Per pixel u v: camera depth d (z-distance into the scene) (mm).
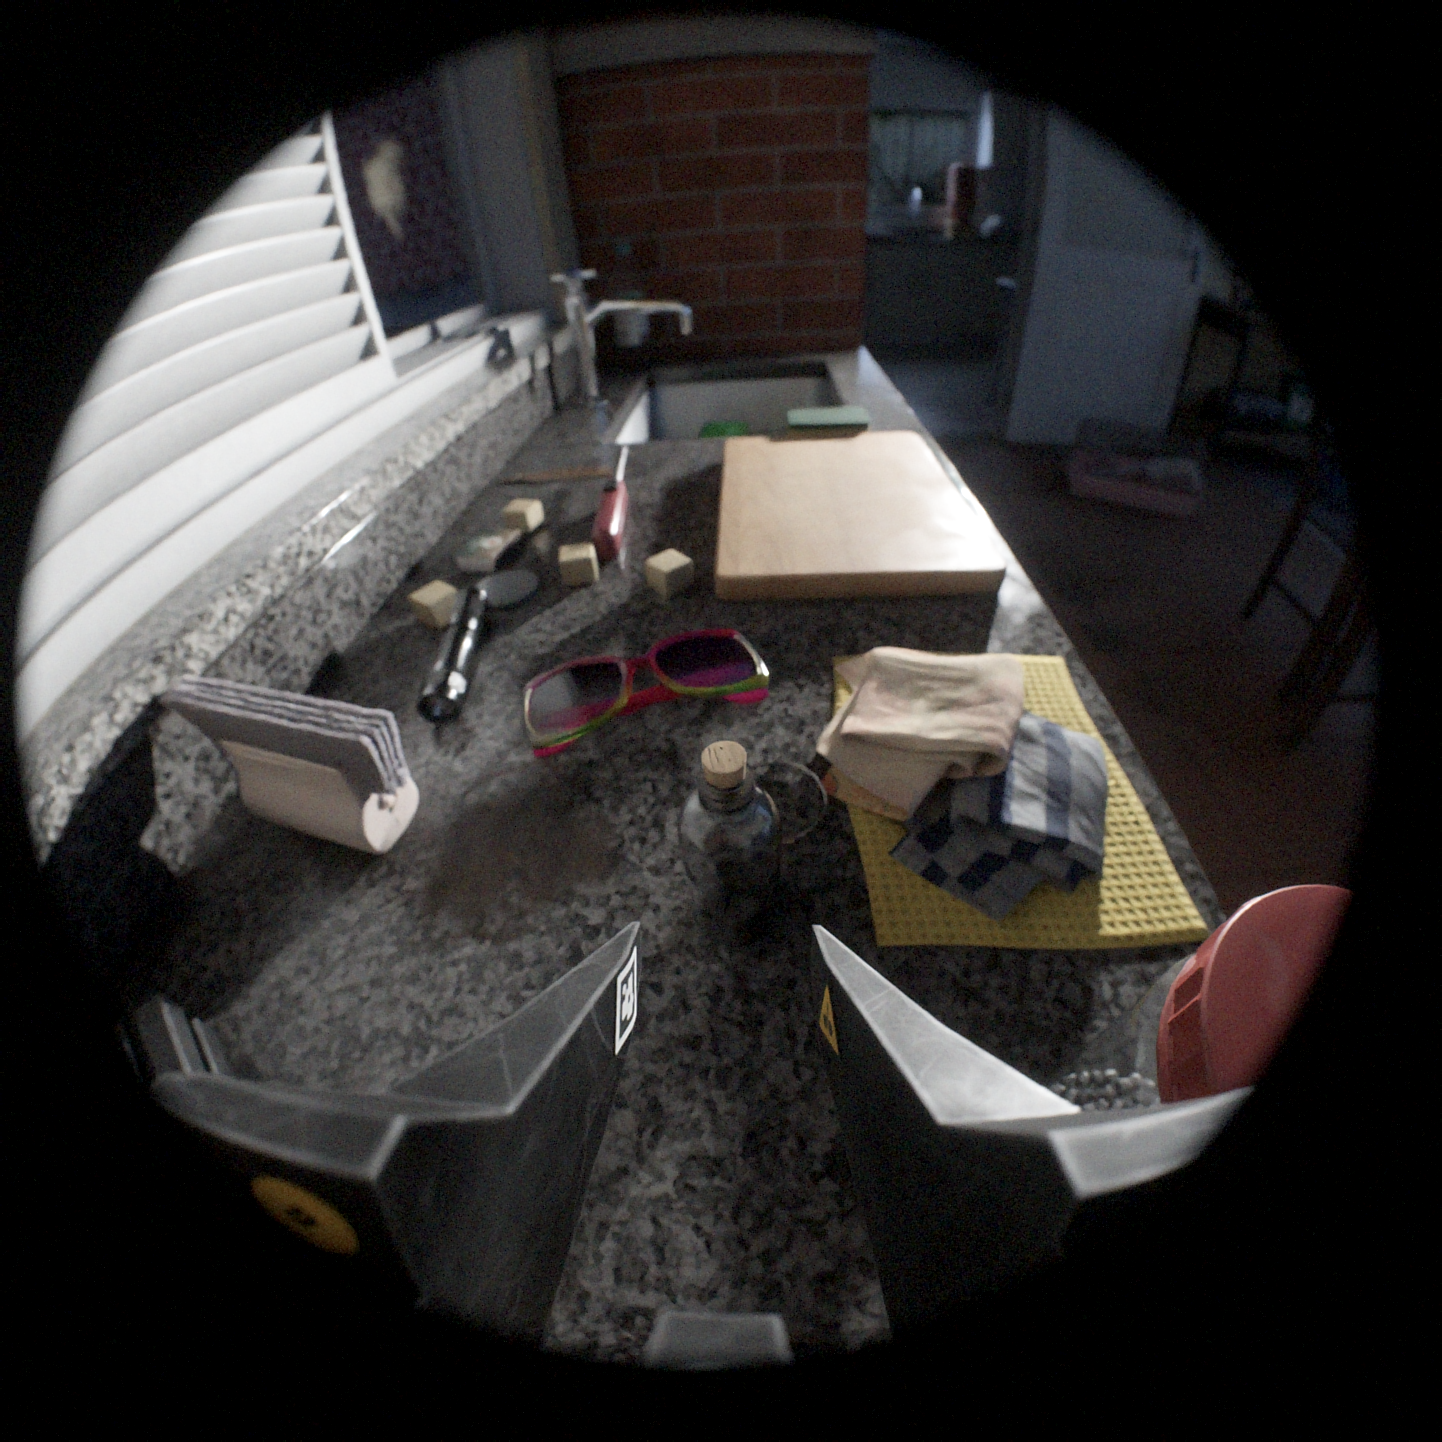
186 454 352
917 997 228
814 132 933
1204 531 2306
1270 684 1582
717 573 449
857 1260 163
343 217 476
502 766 342
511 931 263
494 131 829
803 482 570
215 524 370
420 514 549
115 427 302
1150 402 2876
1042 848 256
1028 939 239
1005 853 260
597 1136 87
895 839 284
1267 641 1732
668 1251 170
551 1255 69
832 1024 94
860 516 505
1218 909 238
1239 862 1172
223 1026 230
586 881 279
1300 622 1795
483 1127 55
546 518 603
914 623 419
